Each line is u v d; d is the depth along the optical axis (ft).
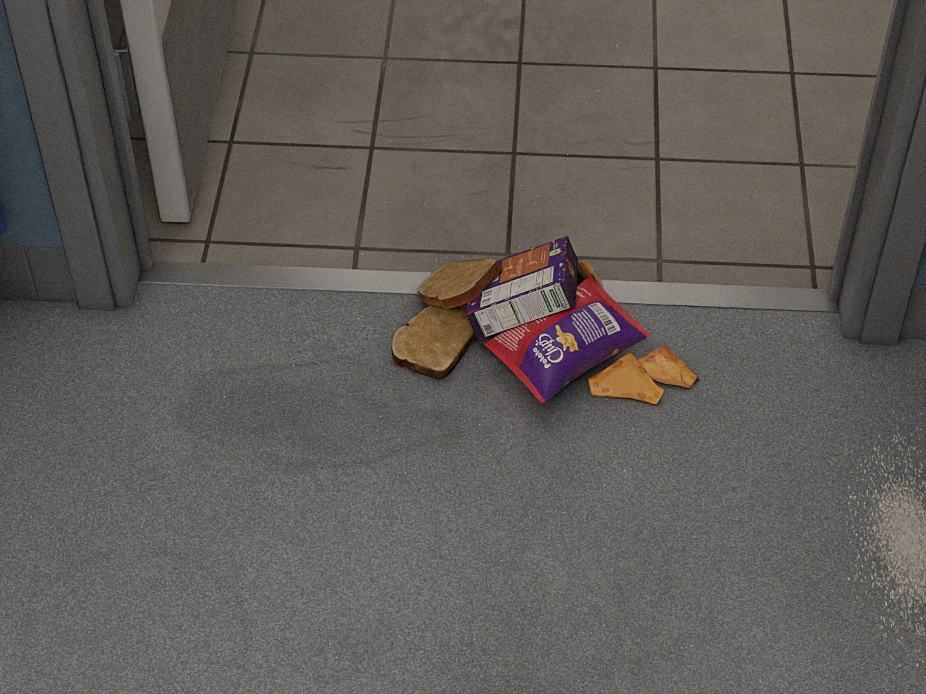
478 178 7.700
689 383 6.849
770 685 5.953
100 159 6.562
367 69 8.220
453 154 7.809
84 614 6.157
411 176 7.711
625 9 8.529
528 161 7.776
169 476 6.575
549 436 6.701
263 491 6.525
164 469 6.598
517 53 8.299
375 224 7.503
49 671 6.000
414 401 6.823
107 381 6.899
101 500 6.499
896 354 6.983
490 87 8.127
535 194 7.629
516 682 5.964
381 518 6.438
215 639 6.085
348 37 8.386
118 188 6.859
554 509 6.464
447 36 8.389
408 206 7.579
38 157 6.584
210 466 6.607
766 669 5.996
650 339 7.042
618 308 6.937
